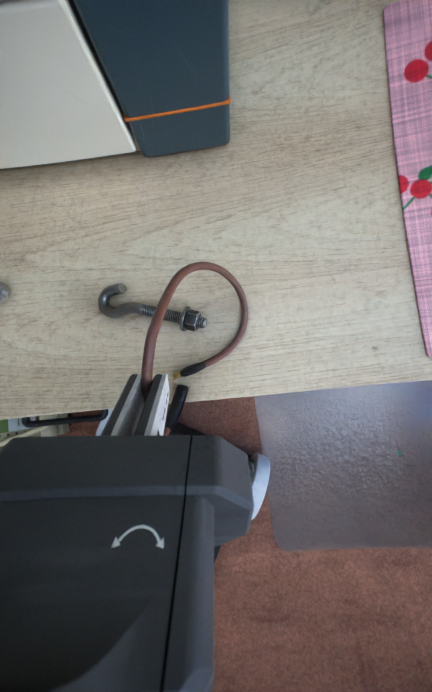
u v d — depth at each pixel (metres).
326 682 0.902
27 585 0.075
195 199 0.283
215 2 0.173
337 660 0.903
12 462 0.101
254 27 0.291
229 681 0.925
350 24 0.282
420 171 0.264
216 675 0.929
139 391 0.165
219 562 0.952
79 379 0.278
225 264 0.274
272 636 0.922
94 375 0.277
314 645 0.911
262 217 0.275
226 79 0.216
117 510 0.089
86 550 0.081
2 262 0.295
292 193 0.274
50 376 0.281
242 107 0.286
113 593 0.073
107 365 0.277
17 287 0.292
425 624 0.891
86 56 0.192
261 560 0.941
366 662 0.896
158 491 0.094
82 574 0.076
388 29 0.277
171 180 0.286
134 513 0.089
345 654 0.902
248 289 0.271
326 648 0.908
